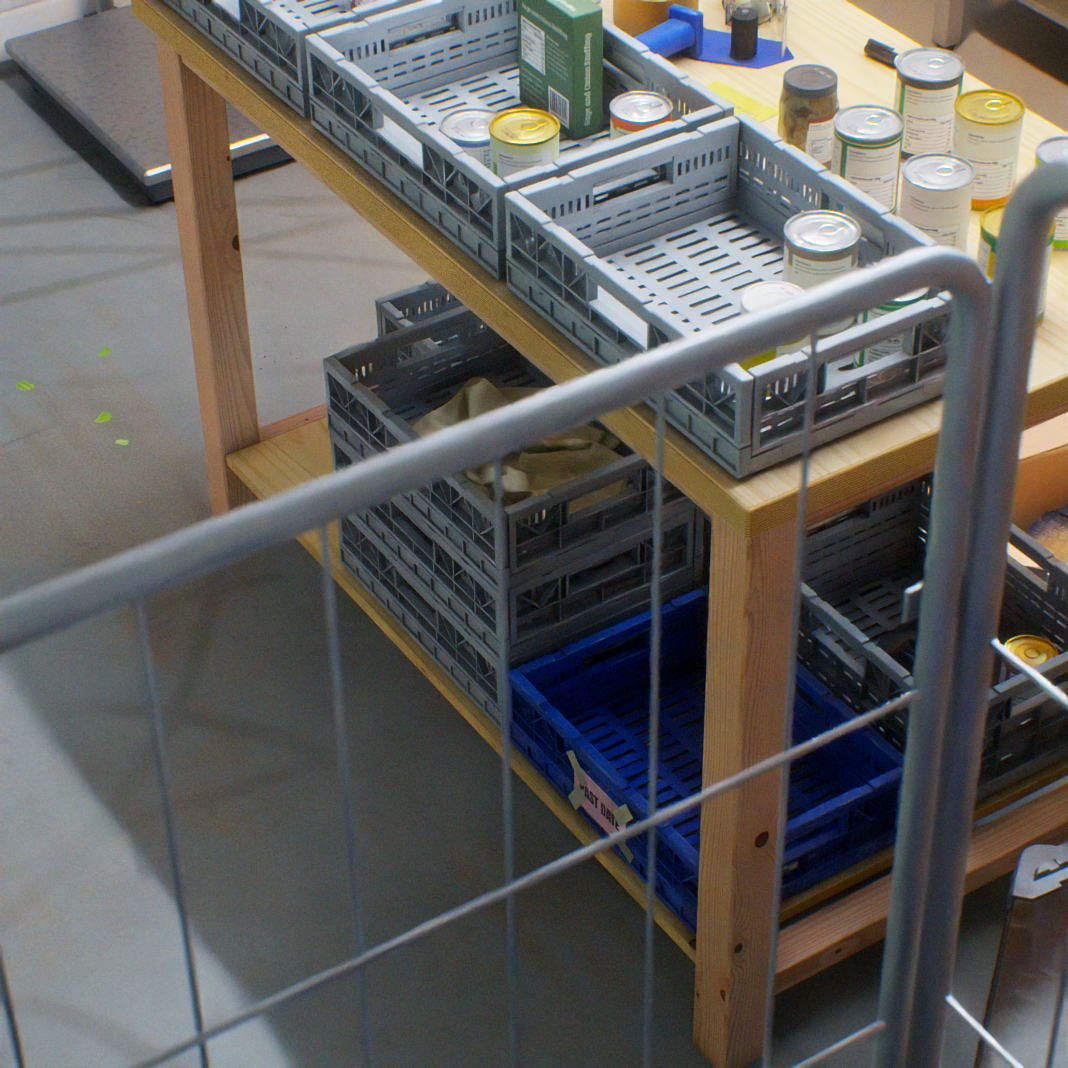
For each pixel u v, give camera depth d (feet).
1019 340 4.180
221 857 10.471
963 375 4.184
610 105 8.892
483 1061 9.602
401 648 10.751
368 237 14.254
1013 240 4.067
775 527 7.787
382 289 13.830
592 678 10.212
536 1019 9.759
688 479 7.917
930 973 5.149
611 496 10.209
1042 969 8.409
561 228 8.218
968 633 4.583
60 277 13.985
